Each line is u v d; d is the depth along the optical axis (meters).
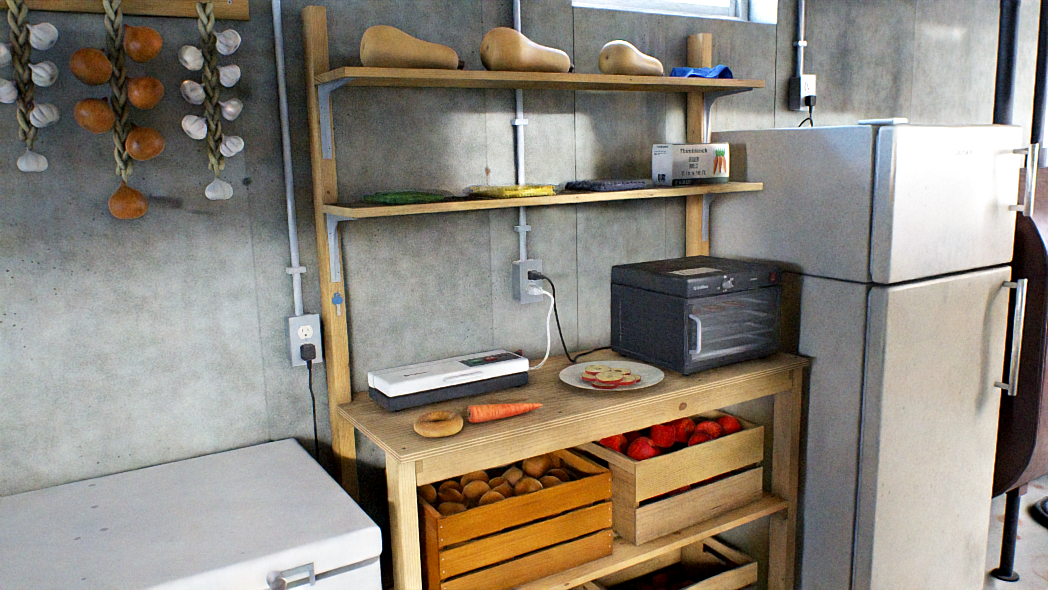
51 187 1.562
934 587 2.299
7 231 1.533
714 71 2.082
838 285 2.095
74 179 1.581
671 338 2.019
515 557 1.858
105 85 1.587
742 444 2.158
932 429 2.171
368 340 1.962
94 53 1.469
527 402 1.846
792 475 2.215
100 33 1.569
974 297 2.190
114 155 1.613
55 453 1.631
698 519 2.104
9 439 1.584
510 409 1.735
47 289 1.583
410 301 2.006
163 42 1.631
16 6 1.424
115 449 1.691
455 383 1.859
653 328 2.075
